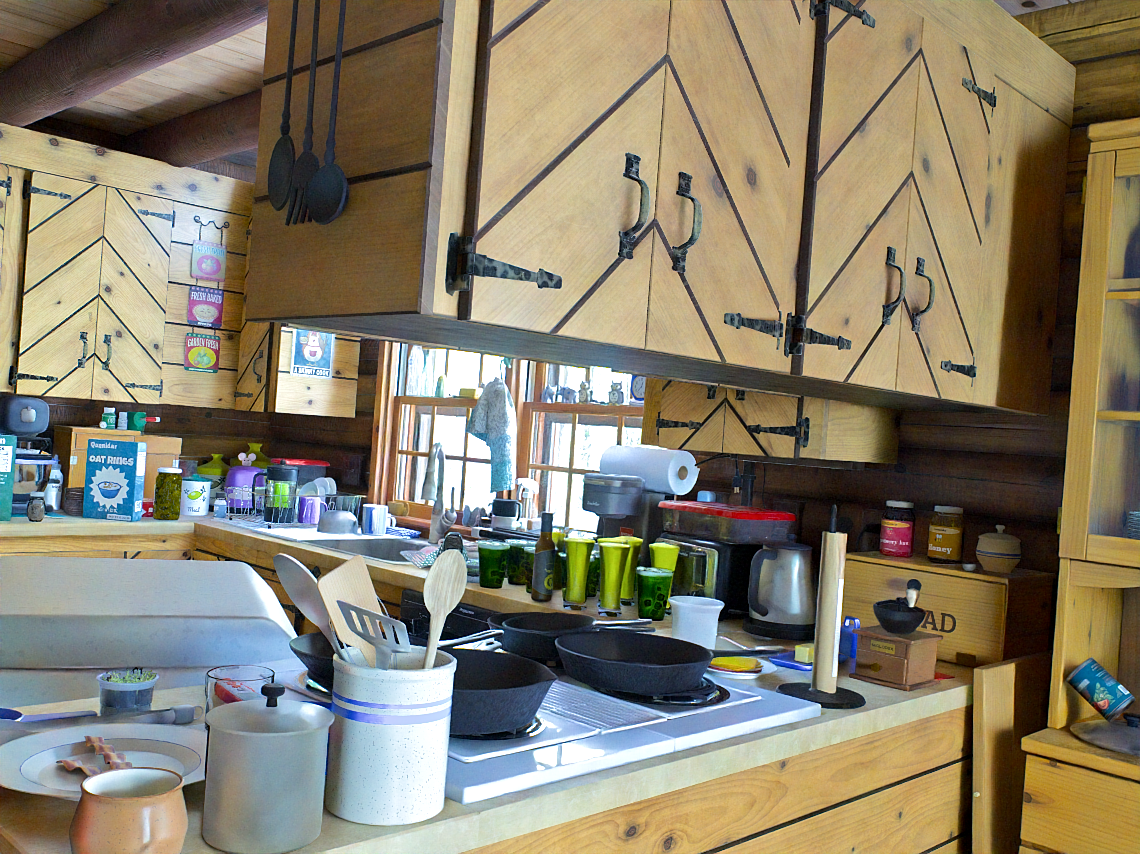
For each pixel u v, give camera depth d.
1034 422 2.444
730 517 2.593
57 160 3.787
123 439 4.149
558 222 1.268
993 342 2.189
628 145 1.347
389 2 1.214
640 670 1.636
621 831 1.370
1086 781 1.899
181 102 3.791
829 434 2.437
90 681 1.804
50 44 3.175
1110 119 2.396
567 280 1.284
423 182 1.151
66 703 1.497
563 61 1.260
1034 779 1.962
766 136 1.555
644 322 1.387
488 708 1.360
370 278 1.212
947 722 2.023
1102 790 1.880
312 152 1.279
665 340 1.418
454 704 1.346
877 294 1.803
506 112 1.202
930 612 2.309
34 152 3.732
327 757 1.248
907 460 2.661
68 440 4.045
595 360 1.706
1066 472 2.034
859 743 1.791
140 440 4.196
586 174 1.297
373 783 1.126
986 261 2.146
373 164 1.220
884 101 1.786
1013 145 2.207
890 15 1.785
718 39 1.464
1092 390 2.008
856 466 2.625
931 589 2.311
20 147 3.699
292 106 1.354
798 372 1.657
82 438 4.039
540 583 2.697
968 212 2.027
